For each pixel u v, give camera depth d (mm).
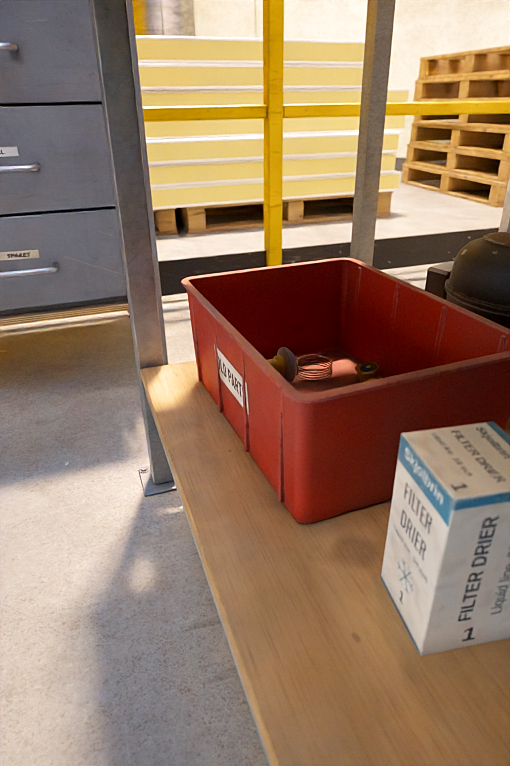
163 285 1769
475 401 515
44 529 843
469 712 353
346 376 775
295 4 4685
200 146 2468
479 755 329
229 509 534
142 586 741
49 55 906
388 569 432
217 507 536
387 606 429
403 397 474
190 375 796
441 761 327
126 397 1217
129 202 707
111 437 1073
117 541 818
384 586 446
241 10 4893
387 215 3051
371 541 492
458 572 353
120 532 835
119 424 1116
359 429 472
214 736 563
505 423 552
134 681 619
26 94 920
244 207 3255
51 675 626
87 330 1580
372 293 756
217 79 2385
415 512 374
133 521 857
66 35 901
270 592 443
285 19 4771
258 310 782
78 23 899
